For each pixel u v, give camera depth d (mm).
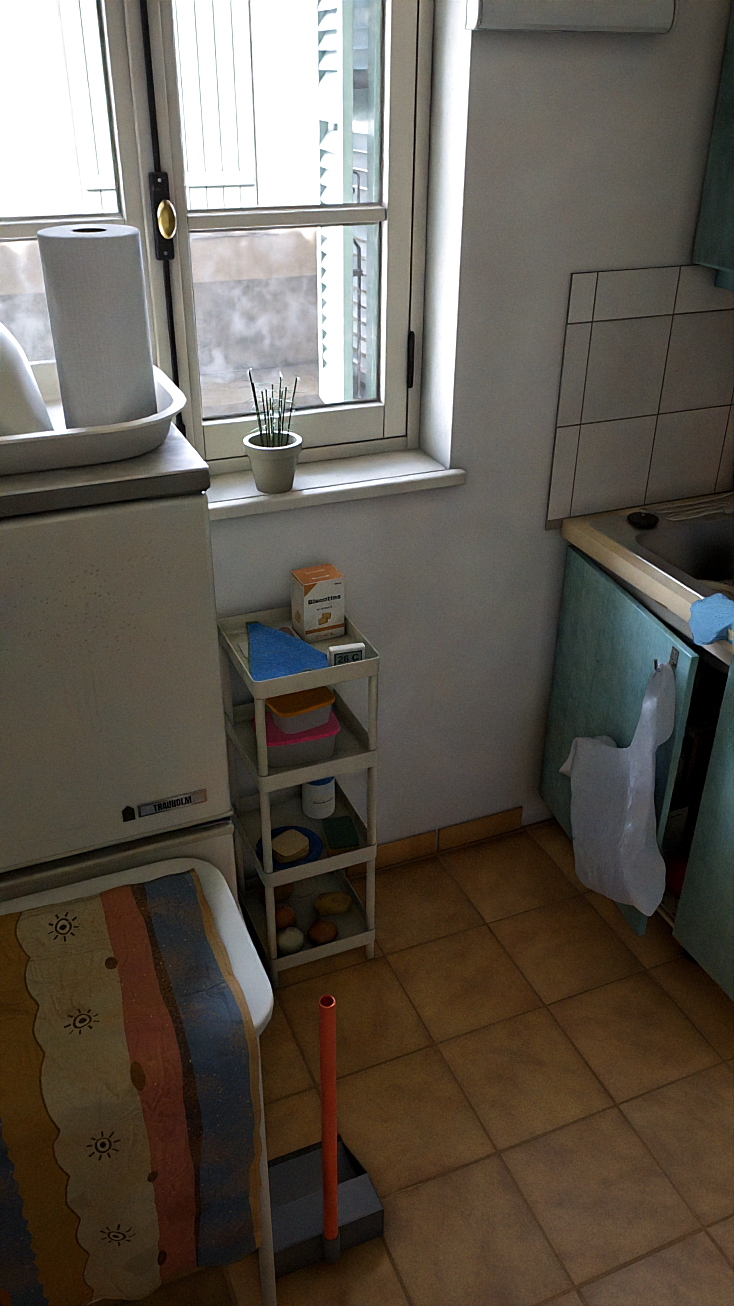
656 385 2181
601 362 2099
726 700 1890
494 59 1739
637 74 1850
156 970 1296
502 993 2200
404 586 2179
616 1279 1682
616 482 2262
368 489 2000
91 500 1215
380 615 2190
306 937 2263
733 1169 1852
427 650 2285
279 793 2284
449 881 2501
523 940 2334
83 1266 1298
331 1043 1412
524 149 1834
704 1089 1997
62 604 1265
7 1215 1180
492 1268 1696
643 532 2188
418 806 2503
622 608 2085
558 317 2020
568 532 2241
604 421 2173
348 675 1882
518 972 2251
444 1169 1848
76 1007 1244
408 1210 1781
